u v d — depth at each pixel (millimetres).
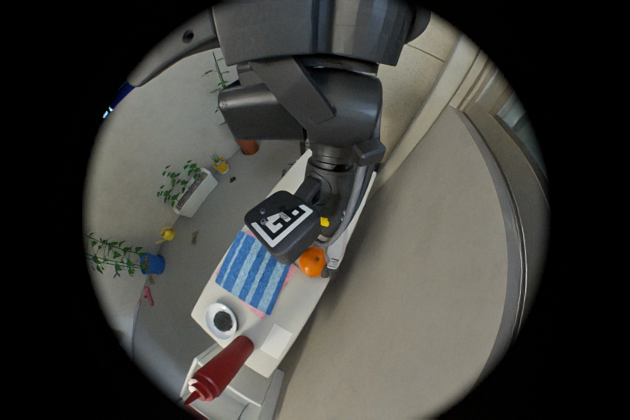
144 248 645
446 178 162
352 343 176
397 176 439
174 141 637
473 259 75
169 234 824
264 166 1203
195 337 572
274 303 246
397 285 174
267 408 135
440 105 202
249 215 91
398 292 162
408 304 130
